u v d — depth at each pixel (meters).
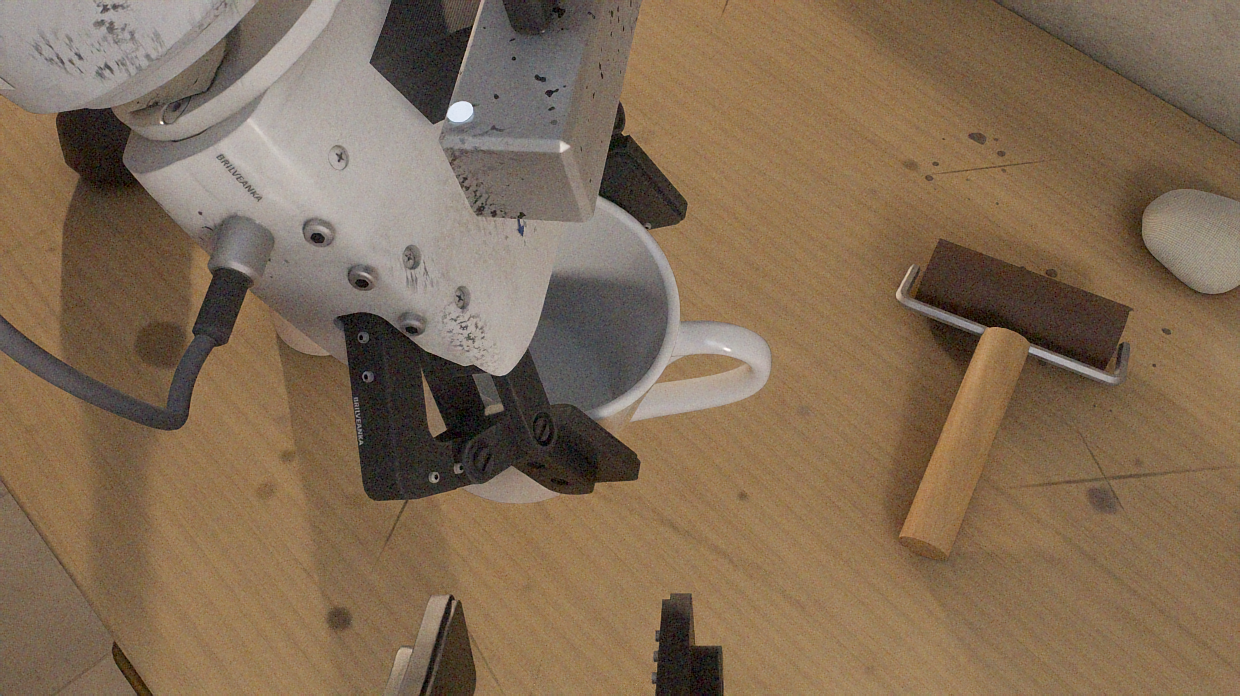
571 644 0.516
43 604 1.471
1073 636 0.517
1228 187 0.669
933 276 0.589
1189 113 0.708
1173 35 0.685
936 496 0.527
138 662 0.512
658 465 0.567
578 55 0.208
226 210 0.237
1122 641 0.516
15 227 0.654
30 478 0.564
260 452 0.571
